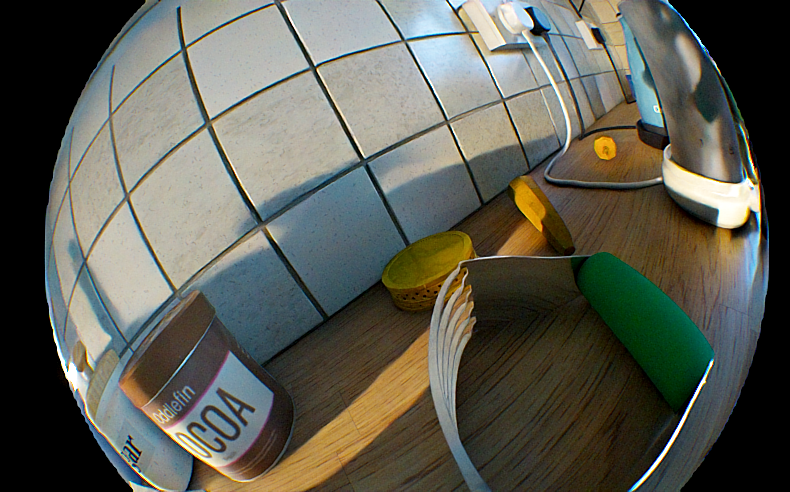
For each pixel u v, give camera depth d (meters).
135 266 0.140
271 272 0.206
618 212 0.164
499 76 0.279
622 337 0.079
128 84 0.087
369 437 0.112
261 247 0.199
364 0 0.185
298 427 0.133
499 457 0.078
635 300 0.075
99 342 0.106
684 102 0.067
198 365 0.095
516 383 0.106
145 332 0.148
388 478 0.087
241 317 0.198
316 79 0.192
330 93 0.200
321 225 0.219
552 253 0.171
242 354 0.136
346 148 0.217
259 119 0.177
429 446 0.096
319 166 0.209
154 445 0.078
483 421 0.097
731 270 0.052
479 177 0.288
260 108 0.175
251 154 0.181
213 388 0.098
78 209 0.080
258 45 0.156
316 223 0.217
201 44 0.125
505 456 0.077
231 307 0.193
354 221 0.232
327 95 0.202
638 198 0.162
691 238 0.095
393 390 0.136
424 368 0.141
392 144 0.235
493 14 0.223
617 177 0.206
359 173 0.226
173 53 0.110
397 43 0.218
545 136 0.336
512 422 0.089
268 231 0.200
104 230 0.113
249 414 0.110
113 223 0.120
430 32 0.227
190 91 0.138
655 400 0.055
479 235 0.246
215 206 0.174
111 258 0.122
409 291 0.182
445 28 0.233
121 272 0.131
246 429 0.104
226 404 0.100
